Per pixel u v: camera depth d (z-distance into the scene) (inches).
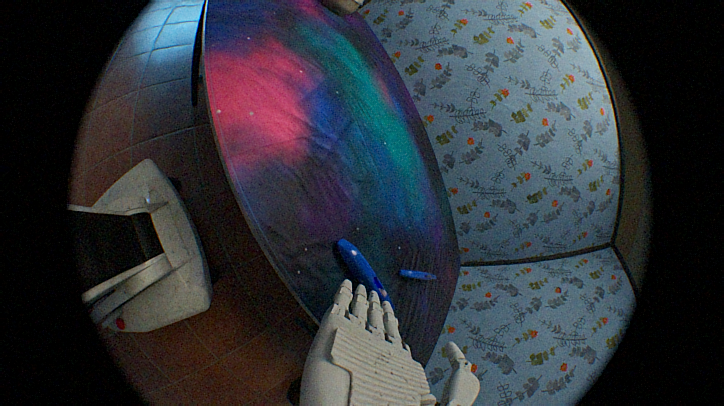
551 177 14.90
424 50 18.63
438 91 21.24
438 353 16.81
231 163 5.47
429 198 20.45
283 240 6.80
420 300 15.32
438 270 20.03
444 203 25.79
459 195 26.96
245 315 25.85
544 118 12.47
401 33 18.65
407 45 19.52
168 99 15.93
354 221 10.15
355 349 2.68
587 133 7.42
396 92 19.54
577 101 6.76
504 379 7.77
